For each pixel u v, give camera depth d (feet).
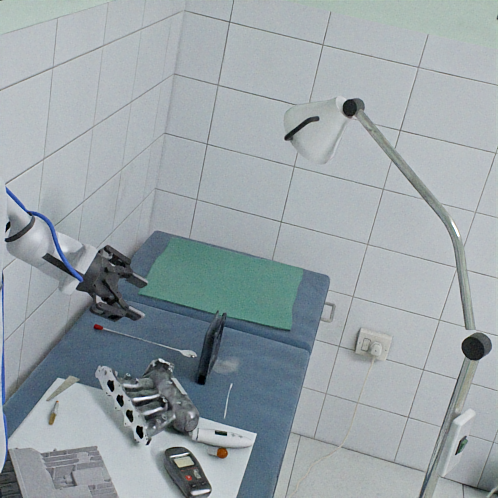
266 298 8.648
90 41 6.554
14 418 6.196
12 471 5.498
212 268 9.026
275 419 6.813
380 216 9.481
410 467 10.550
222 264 9.164
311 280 9.296
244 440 6.322
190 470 5.880
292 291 8.911
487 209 9.239
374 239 9.589
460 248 5.041
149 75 8.396
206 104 9.390
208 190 9.744
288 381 7.364
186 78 9.329
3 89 5.290
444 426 5.324
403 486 10.199
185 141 9.585
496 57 8.681
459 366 9.952
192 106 9.427
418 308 9.788
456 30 8.661
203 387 6.998
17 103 5.539
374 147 9.219
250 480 6.095
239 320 8.149
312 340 8.175
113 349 7.246
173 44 9.000
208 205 9.809
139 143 8.674
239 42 9.087
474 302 9.640
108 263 5.143
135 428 6.184
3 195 3.607
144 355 7.254
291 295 8.822
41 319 7.118
